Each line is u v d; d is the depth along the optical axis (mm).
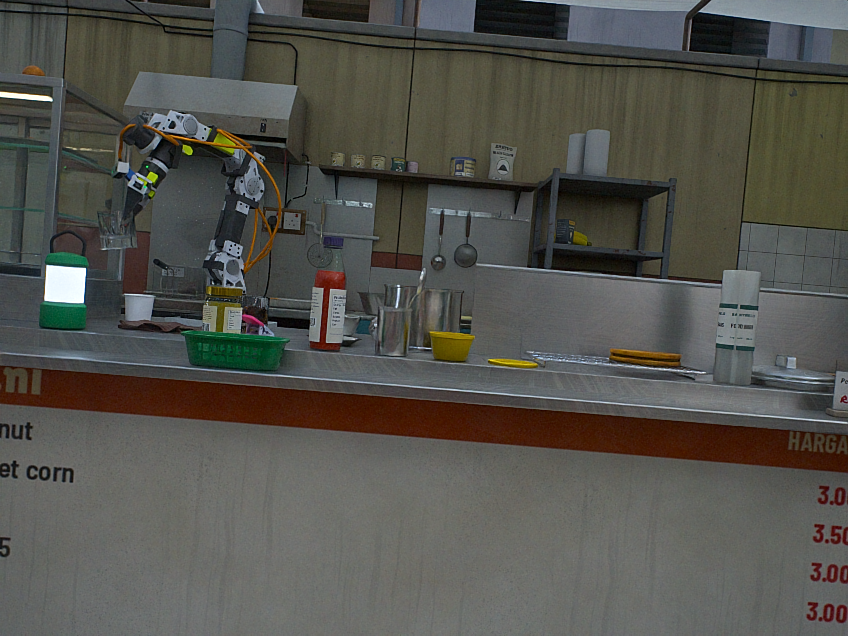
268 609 1562
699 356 1807
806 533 1570
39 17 3897
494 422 1555
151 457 1549
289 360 1517
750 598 1573
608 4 3879
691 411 1388
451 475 1557
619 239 3968
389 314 1552
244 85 3596
